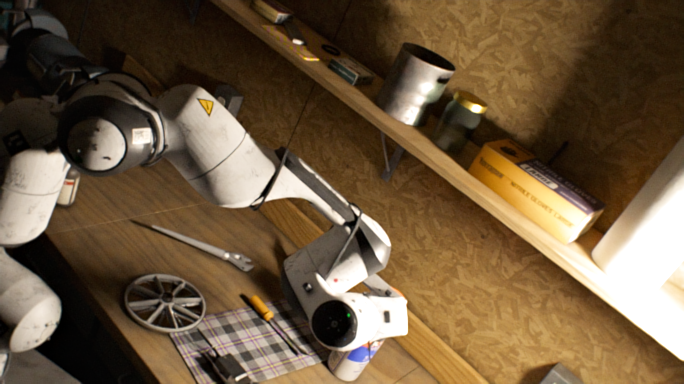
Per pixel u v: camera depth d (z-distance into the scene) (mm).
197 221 1721
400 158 1571
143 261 1501
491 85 1400
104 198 1640
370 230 950
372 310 1009
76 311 1479
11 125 795
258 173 870
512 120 1381
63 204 1536
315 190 909
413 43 1510
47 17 1810
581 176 1304
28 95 1782
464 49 1429
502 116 1394
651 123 1208
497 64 1385
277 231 1839
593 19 1247
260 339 1437
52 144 815
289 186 893
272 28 1536
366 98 1395
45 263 1544
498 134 1406
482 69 1409
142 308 1370
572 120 1300
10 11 1740
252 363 1366
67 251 1426
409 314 1603
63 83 1696
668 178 1046
